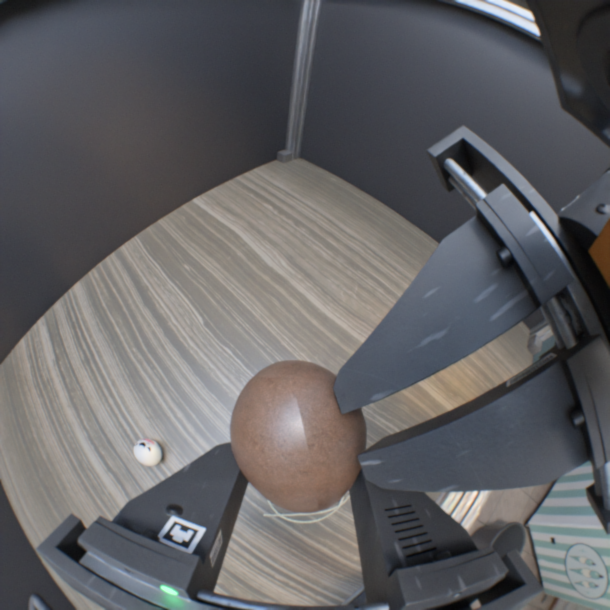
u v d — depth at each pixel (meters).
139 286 0.513
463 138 0.066
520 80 0.226
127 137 0.378
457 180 0.075
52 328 0.426
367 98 0.517
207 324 0.488
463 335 0.063
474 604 0.503
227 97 0.487
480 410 0.056
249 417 0.087
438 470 0.059
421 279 0.074
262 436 0.081
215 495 0.074
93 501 0.270
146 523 0.051
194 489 0.074
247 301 0.523
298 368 0.099
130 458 0.337
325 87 0.562
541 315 0.517
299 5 0.336
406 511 0.069
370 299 0.556
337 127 0.649
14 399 0.314
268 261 0.578
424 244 0.672
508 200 0.051
